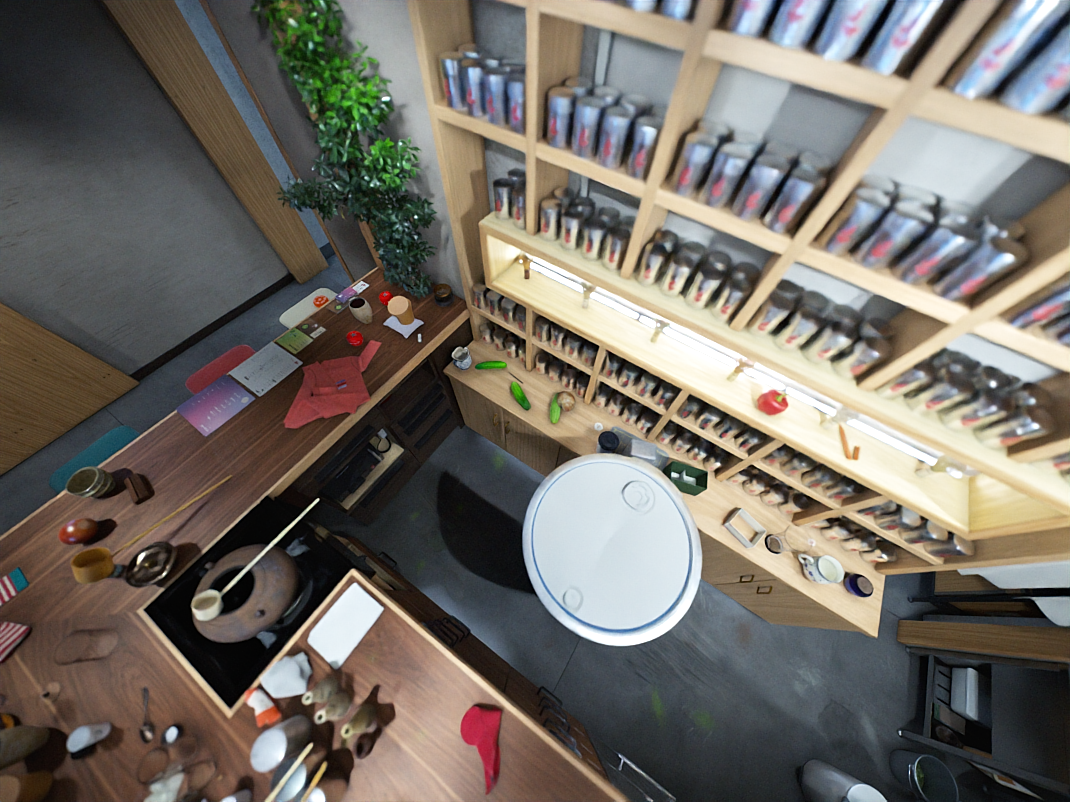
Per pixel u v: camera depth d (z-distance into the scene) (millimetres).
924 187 717
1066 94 497
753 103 769
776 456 1257
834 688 1790
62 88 1644
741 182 812
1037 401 774
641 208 872
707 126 765
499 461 2313
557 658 1795
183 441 1291
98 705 914
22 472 2110
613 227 1062
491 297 1544
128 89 1808
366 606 1053
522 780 890
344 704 914
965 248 615
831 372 918
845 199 721
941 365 839
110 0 1580
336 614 1037
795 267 960
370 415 1513
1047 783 1204
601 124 826
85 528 1071
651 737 1659
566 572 1117
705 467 1586
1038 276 578
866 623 1314
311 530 1190
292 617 1158
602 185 1095
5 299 1810
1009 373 862
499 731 936
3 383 1918
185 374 2515
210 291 2568
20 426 2055
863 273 714
